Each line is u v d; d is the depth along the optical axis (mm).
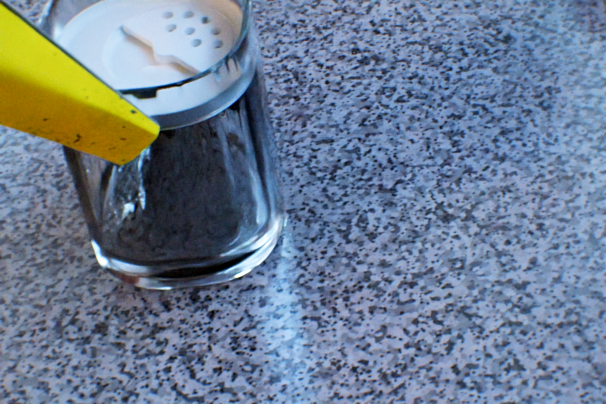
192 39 414
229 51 408
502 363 400
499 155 460
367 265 433
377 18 518
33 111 367
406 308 419
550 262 425
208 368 412
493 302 417
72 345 425
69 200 470
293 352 412
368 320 418
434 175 457
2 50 354
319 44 512
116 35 422
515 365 399
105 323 429
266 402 401
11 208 470
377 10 522
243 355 414
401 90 488
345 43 510
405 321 416
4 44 355
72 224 461
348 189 457
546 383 394
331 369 406
